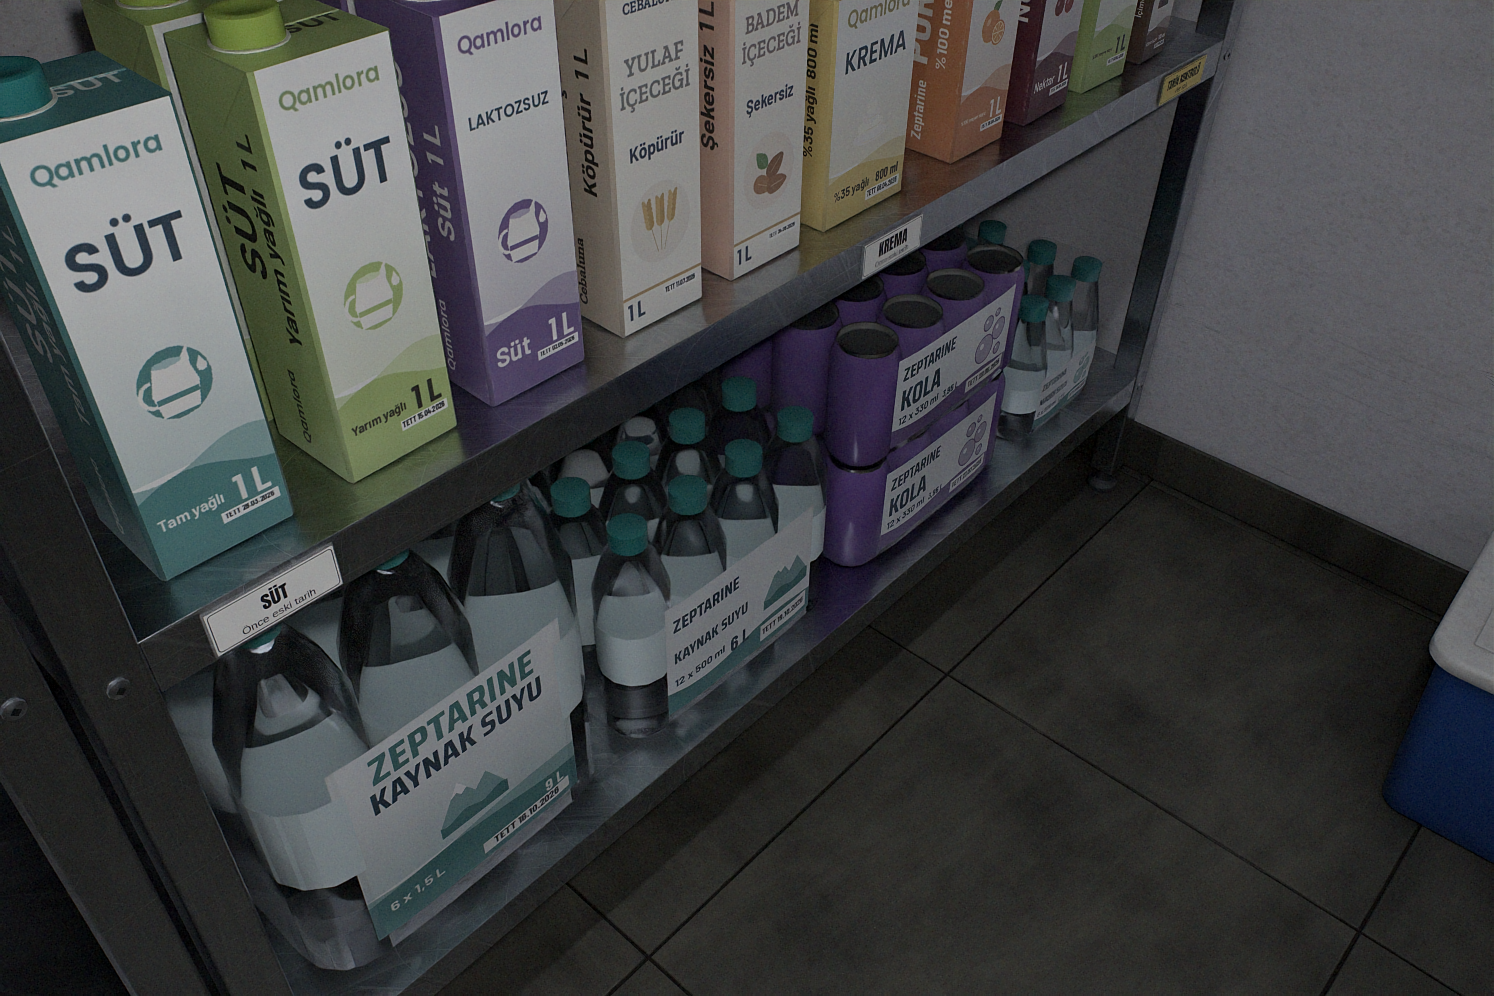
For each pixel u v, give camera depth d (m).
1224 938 1.084
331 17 0.558
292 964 0.862
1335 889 1.124
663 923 1.088
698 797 1.194
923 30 0.924
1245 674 1.328
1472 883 1.131
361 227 0.581
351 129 0.553
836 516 1.144
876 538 1.167
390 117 0.566
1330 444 1.401
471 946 0.891
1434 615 1.402
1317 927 1.094
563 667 0.872
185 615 0.571
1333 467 1.412
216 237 0.615
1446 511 1.344
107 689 0.555
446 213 0.635
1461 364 1.259
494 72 0.598
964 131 0.956
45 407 0.697
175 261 0.518
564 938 1.076
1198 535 1.504
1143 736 1.259
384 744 0.758
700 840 1.156
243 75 0.507
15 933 0.878
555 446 0.715
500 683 0.820
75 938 0.876
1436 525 1.360
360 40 0.538
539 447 0.704
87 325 0.502
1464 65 1.131
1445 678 1.073
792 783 1.208
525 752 0.880
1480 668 1.037
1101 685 1.313
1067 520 1.523
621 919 1.091
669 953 1.066
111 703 0.560
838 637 1.136
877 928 1.087
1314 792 1.208
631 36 0.654
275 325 0.611
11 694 0.520
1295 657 1.348
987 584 1.432
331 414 0.618
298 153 0.538
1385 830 1.174
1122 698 1.299
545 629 0.834
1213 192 1.355
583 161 0.703
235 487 0.592
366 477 0.652
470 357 0.690
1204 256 1.399
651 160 0.708
